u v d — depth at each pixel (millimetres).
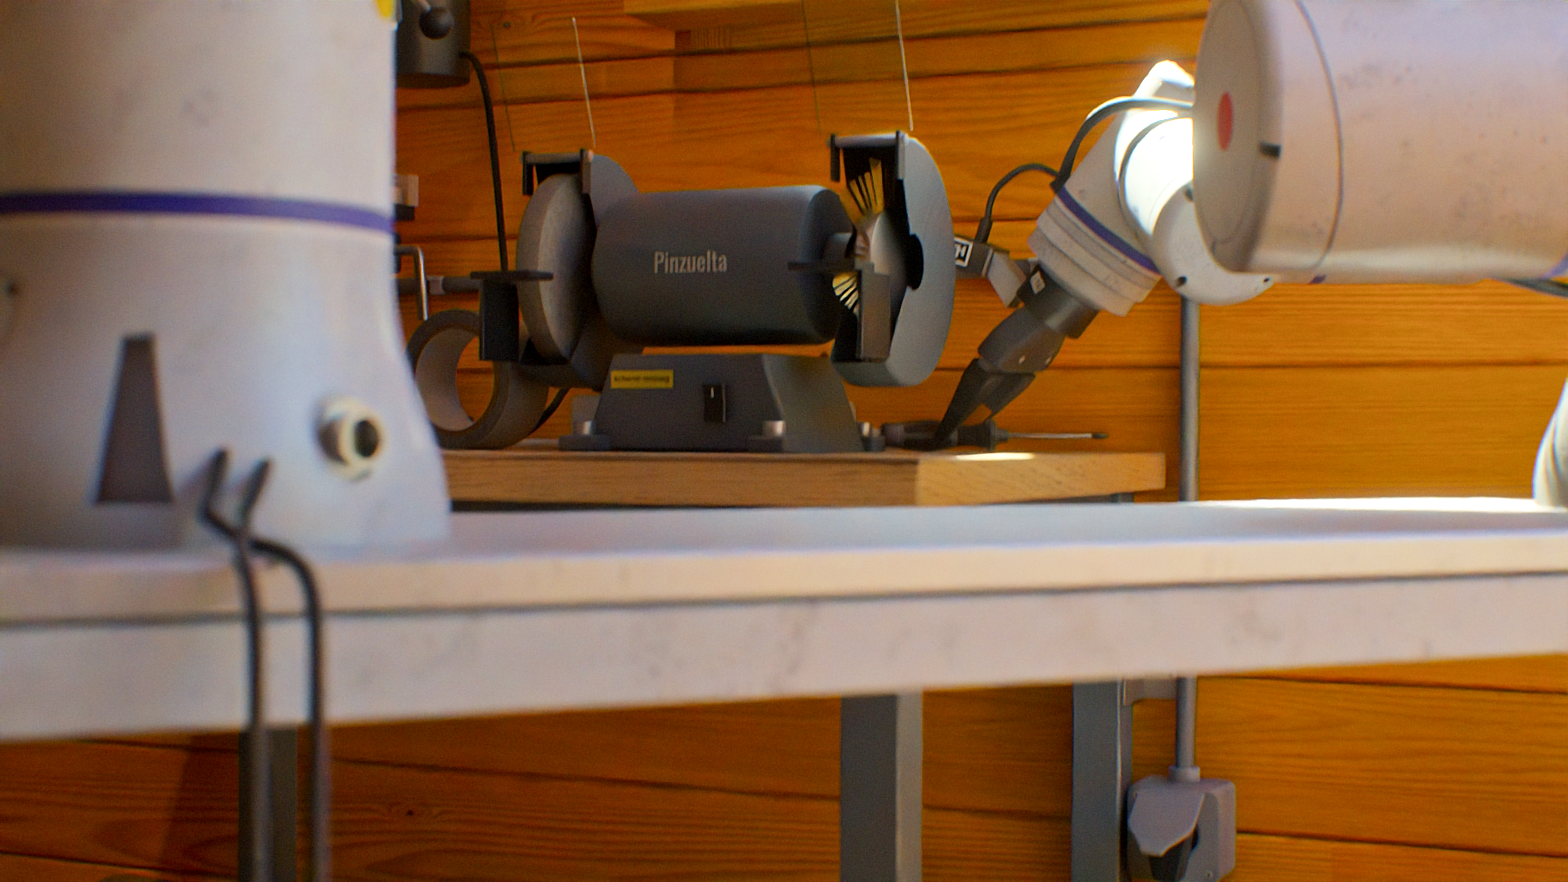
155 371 751
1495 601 895
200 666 666
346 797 2161
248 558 656
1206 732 1810
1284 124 1088
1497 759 1716
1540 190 1108
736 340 1628
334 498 755
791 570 752
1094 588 823
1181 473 1799
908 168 1579
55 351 739
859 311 1500
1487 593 893
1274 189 1099
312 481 750
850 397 1937
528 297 1640
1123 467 1706
